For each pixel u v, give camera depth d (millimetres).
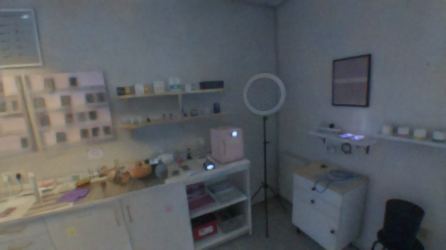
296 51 1994
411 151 1190
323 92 1776
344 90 1571
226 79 2033
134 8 1533
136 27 1566
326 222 1486
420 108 1113
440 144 969
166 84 1762
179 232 1536
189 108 1901
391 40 1199
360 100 1461
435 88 1026
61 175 1483
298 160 2089
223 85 1859
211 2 1820
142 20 1578
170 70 1757
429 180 1109
